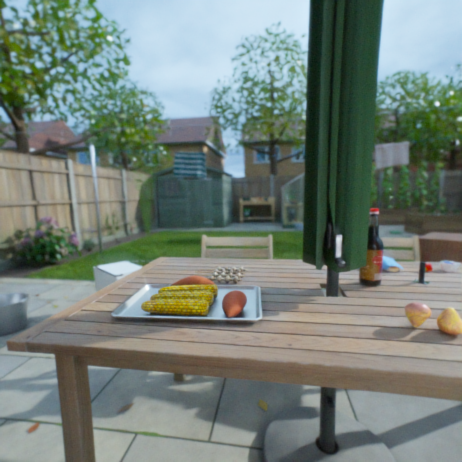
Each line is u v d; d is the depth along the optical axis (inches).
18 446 45.64
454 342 24.24
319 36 34.22
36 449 44.96
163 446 44.63
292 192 371.80
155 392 56.70
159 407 52.69
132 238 267.30
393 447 44.13
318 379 23.96
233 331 26.72
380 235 259.38
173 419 49.83
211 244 73.09
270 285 40.12
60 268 157.90
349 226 33.09
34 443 46.03
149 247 211.40
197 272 47.59
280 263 52.87
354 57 30.61
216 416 50.36
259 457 42.53
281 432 44.52
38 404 54.38
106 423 49.35
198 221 343.49
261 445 44.47
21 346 25.58
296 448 41.29
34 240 157.21
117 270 87.19
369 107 32.99
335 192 33.83
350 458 39.62
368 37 31.98
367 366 20.97
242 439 45.58
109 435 46.93
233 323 28.44
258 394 55.60
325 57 32.15
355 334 25.76
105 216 249.20
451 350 23.01
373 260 38.16
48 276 138.52
